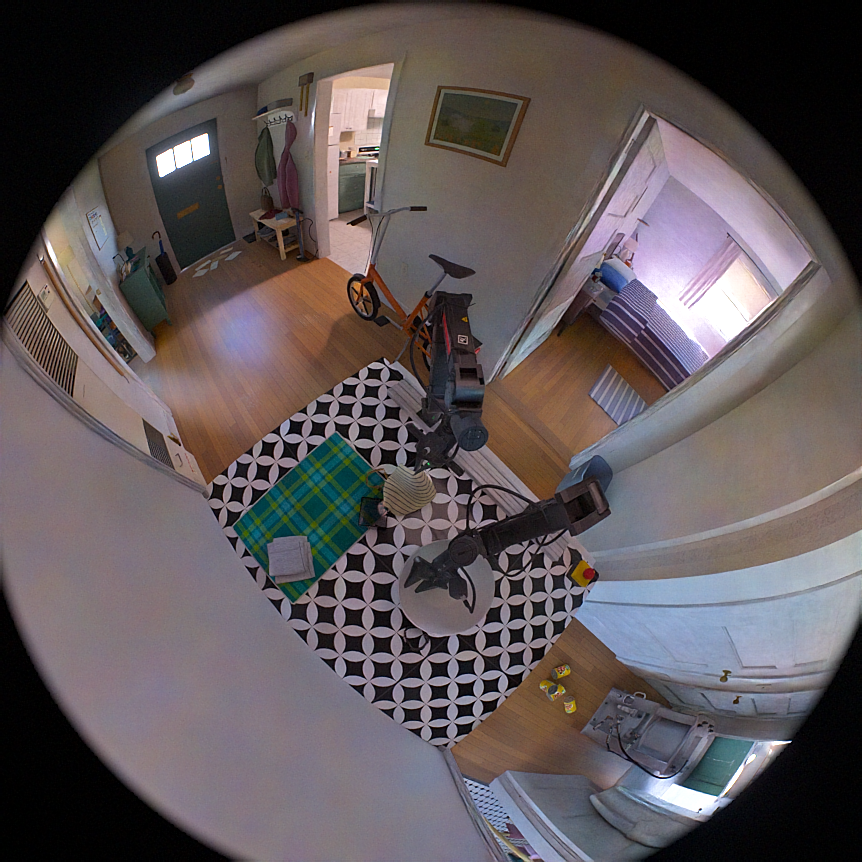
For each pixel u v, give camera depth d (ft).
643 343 6.973
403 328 5.621
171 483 1.666
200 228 5.815
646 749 1.974
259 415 5.179
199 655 0.771
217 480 2.343
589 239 3.024
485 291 4.680
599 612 3.769
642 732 2.372
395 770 1.017
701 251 6.523
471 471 2.824
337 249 8.005
